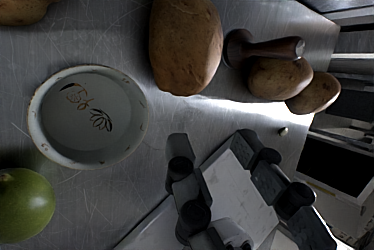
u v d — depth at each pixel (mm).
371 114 1738
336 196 1412
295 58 239
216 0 273
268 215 502
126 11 220
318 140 1821
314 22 401
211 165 337
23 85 192
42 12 150
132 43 232
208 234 79
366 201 1347
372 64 1245
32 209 174
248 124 384
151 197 312
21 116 198
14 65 185
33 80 195
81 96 208
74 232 262
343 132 3059
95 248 286
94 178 255
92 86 208
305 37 400
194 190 93
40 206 180
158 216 308
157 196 318
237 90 343
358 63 1278
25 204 169
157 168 302
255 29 325
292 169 536
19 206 166
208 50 200
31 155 212
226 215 404
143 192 302
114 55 226
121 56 230
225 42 291
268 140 436
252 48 279
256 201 450
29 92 196
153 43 207
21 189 171
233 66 306
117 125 232
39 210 179
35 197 177
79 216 260
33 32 185
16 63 185
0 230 162
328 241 84
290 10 355
